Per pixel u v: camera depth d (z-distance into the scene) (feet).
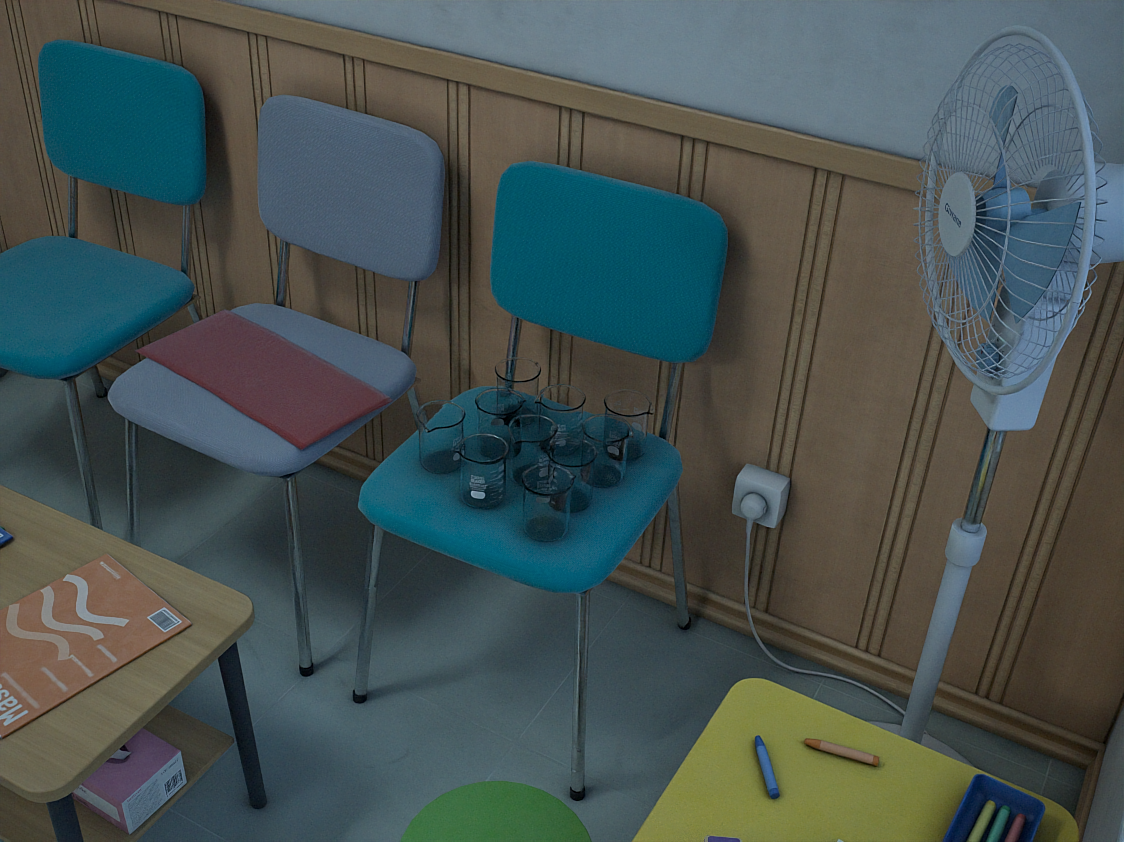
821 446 6.802
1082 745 6.863
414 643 7.515
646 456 6.627
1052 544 6.390
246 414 6.778
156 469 8.827
